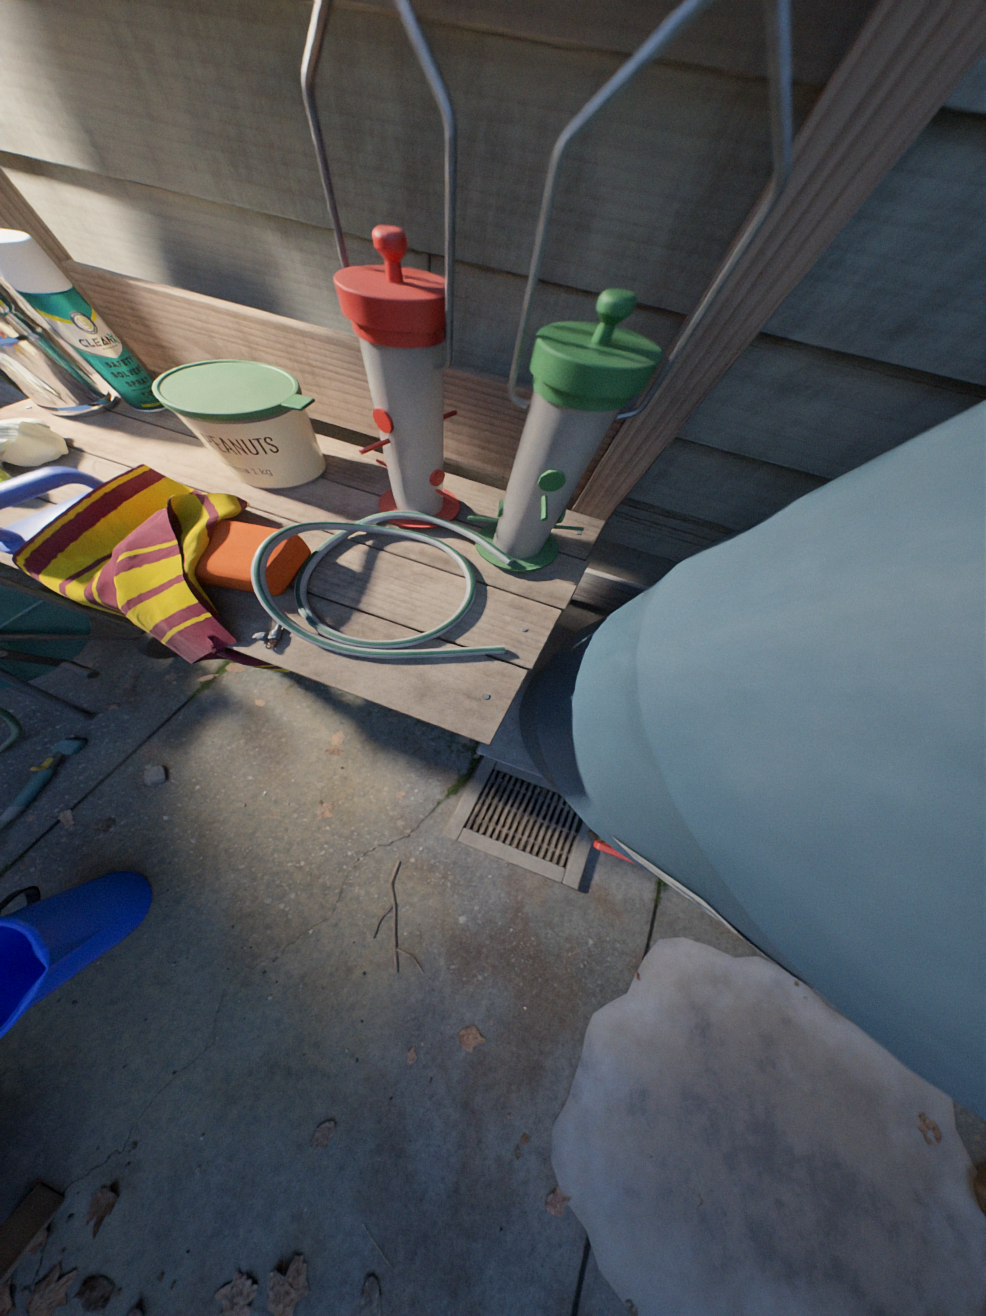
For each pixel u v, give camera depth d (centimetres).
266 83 26.2
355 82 24.8
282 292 40.4
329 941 80.0
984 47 13.9
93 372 68.0
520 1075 72.1
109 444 44.7
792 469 39.4
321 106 26.3
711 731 17.5
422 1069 71.3
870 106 15.7
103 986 73.1
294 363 43.1
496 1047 73.8
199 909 80.7
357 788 96.8
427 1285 58.9
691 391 28.7
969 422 13.9
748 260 21.1
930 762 10.2
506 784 97.4
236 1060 69.6
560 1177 65.8
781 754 14.2
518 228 28.6
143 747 96.7
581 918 86.5
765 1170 68.5
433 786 98.8
